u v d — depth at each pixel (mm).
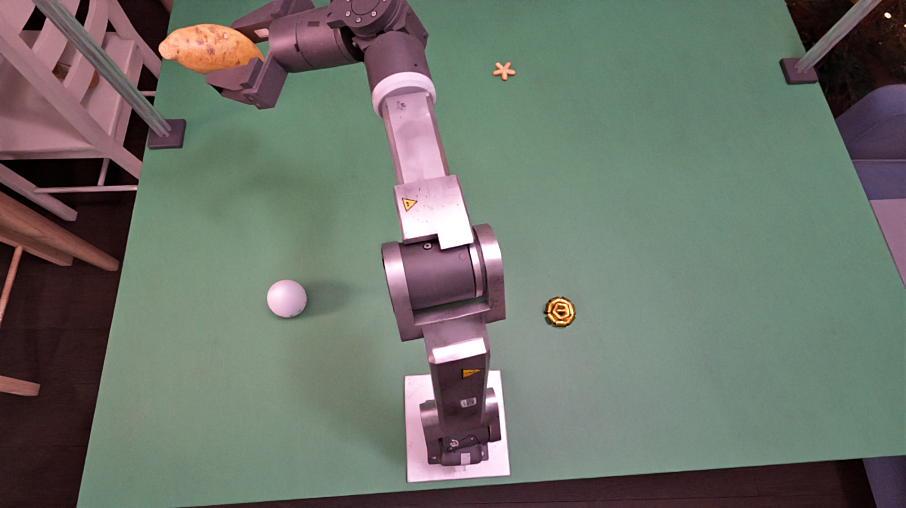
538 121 927
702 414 739
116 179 1755
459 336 392
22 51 980
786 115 946
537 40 1000
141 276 796
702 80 973
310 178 870
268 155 885
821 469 1460
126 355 750
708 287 814
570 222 851
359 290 797
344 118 918
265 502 1391
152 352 752
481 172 883
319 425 720
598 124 928
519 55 984
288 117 916
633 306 798
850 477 1454
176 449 703
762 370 766
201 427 715
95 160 1781
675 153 908
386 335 771
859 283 823
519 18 1020
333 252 820
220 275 800
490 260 372
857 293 816
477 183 875
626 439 723
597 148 908
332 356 757
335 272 807
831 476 1453
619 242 839
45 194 1561
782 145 921
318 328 772
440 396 444
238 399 730
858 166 1366
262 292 791
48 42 1056
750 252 839
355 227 837
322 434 715
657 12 1036
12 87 1345
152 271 800
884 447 728
